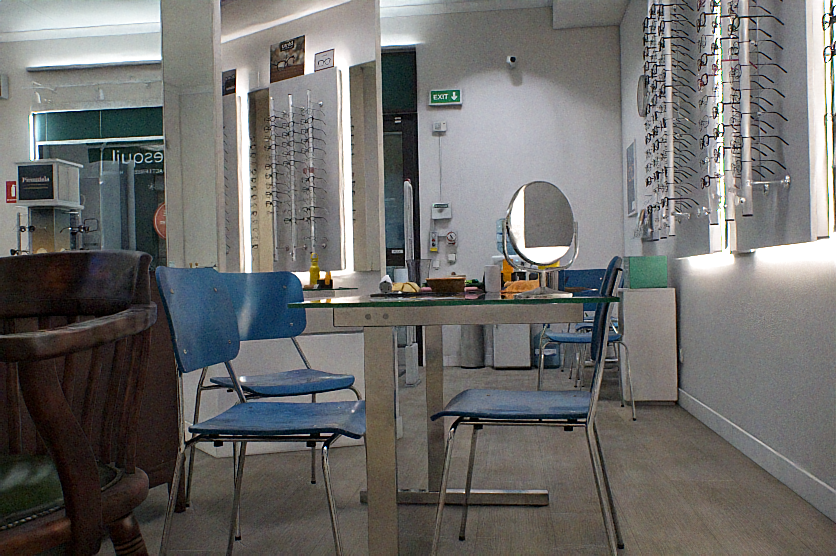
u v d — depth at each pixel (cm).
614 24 694.7
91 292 147.4
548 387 563.7
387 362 161.5
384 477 161.7
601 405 479.5
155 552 232.4
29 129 763.2
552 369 673.7
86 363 233.4
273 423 190.4
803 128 243.6
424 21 718.5
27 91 766.4
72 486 110.7
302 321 299.7
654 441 372.0
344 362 378.5
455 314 159.2
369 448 162.1
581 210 702.6
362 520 259.2
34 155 769.1
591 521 252.5
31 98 765.9
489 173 712.3
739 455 339.3
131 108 753.8
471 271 714.9
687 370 455.6
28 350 96.8
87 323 112.7
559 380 600.6
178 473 174.8
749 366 335.6
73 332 104.2
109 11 711.6
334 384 263.4
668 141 380.8
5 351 96.5
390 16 721.7
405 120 724.7
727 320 368.4
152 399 259.7
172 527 256.2
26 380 102.4
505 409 202.8
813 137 239.4
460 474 317.5
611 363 561.0
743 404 345.6
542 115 706.2
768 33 274.1
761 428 321.1
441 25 716.7
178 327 182.2
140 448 254.0
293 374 288.0
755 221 293.5
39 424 105.3
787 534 235.5
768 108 275.9
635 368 475.6
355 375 380.2
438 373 274.7
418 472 322.4
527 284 205.4
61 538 109.7
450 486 299.4
